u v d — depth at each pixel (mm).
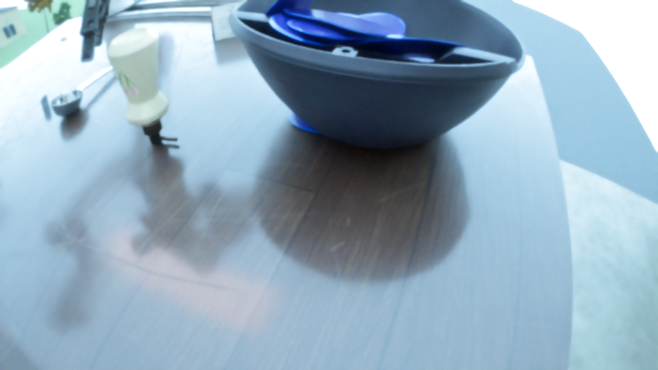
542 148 539
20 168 502
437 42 373
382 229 425
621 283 1292
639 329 1102
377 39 387
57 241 399
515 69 361
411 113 381
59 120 596
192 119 571
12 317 308
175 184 471
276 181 476
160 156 510
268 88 632
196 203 449
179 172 486
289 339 335
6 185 472
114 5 981
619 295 1248
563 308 345
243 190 464
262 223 429
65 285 356
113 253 393
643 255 1388
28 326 306
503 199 459
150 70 435
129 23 958
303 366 317
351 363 319
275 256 398
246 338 334
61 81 725
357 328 343
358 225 429
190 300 359
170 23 904
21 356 276
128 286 365
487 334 334
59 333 311
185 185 470
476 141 541
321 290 371
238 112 582
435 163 504
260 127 554
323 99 389
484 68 336
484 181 482
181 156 509
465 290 370
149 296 359
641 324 1117
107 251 394
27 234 402
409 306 359
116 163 501
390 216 438
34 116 624
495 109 608
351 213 441
